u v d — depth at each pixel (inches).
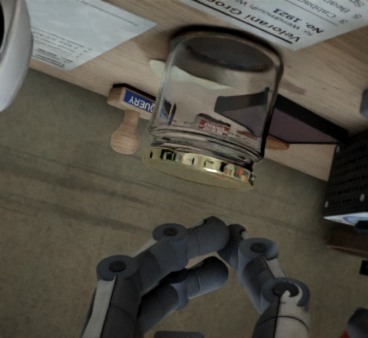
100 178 25.80
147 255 9.30
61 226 24.81
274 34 13.94
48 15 16.56
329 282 33.98
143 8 14.53
